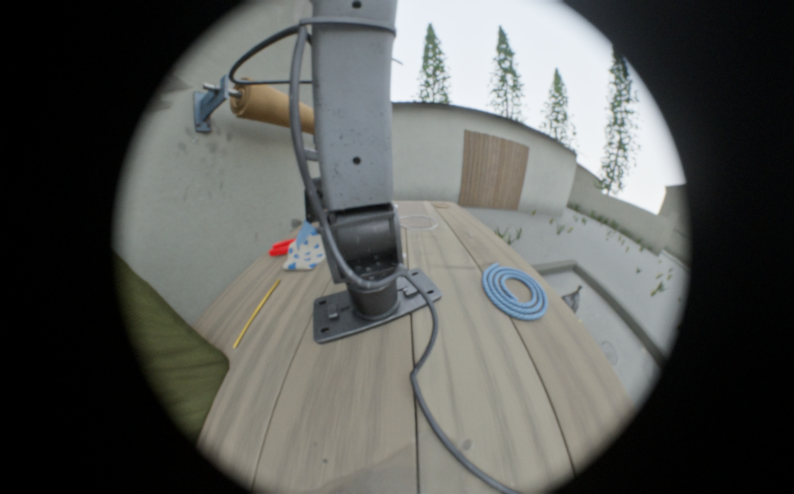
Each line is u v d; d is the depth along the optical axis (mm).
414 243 347
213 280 154
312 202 81
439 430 57
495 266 247
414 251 315
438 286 221
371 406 80
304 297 194
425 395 90
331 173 86
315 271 254
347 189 96
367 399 86
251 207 269
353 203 103
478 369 105
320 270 257
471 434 51
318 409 69
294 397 73
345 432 56
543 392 60
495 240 354
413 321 168
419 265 271
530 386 72
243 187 232
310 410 66
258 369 83
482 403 74
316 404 73
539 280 205
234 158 183
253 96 111
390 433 59
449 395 87
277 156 333
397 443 51
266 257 293
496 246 325
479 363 111
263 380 75
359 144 83
